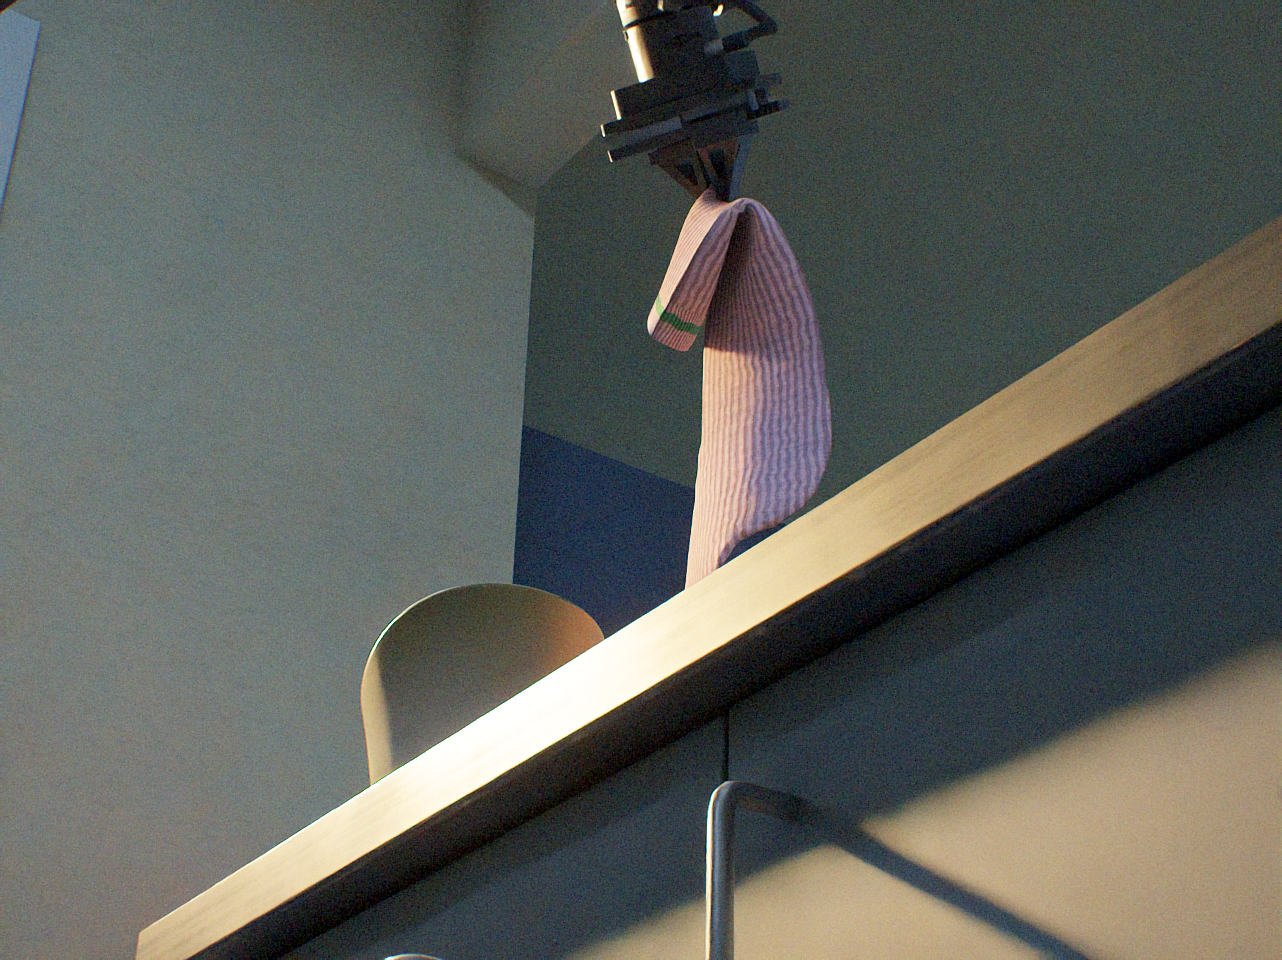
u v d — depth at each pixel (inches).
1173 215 139.77
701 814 33.84
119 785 82.47
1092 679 27.47
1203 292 26.40
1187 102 130.33
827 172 136.94
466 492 97.92
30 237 90.08
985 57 127.39
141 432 89.36
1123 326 27.44
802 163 136.24
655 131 54.67
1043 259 144.19
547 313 151.08
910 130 133.23
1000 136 133.49
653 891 34.30
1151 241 142.19
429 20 108.79
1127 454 27.68
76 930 79.19
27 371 87.44
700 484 52.79
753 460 51.27
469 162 106.40
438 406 99.01
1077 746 27.32
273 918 43.92
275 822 85.65
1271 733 24.75
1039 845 27.34
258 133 99.42
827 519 31.59
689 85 54.21
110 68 96.04
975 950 27.72
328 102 102.66
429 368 99.62
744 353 53.19
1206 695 25.76
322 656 90.01
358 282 99.26
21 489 85.14
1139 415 26.90
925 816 29.35
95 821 81.32
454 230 103.99
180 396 91.17
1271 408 26.66
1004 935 27.36
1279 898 23.92
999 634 29.24
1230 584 25.99
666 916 33.78
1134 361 27.06
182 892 82.18
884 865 29.75
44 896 79.02
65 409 87.73
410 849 40.38
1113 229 141.20
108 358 89.89
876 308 149.52
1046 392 28.31
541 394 160.05
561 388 159.28
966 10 124.04
